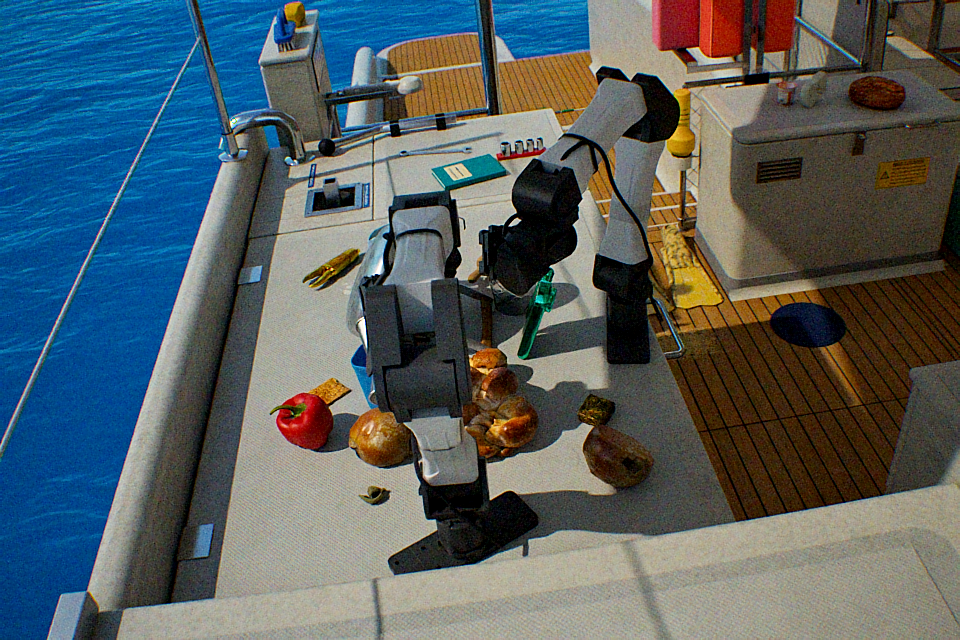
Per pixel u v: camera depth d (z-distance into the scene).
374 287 0.831
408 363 0.829
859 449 2.446
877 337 2.838
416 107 6.877
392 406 0.839
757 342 2.890
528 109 6.598
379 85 2.429
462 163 2.020
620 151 1.296
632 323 1.430
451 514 1.072
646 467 1.143
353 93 2.433
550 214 1.125
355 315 1.392
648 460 1.144
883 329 2.868
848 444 2.467
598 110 1.183
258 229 1.904
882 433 2.484
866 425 2.519
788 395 2.664
